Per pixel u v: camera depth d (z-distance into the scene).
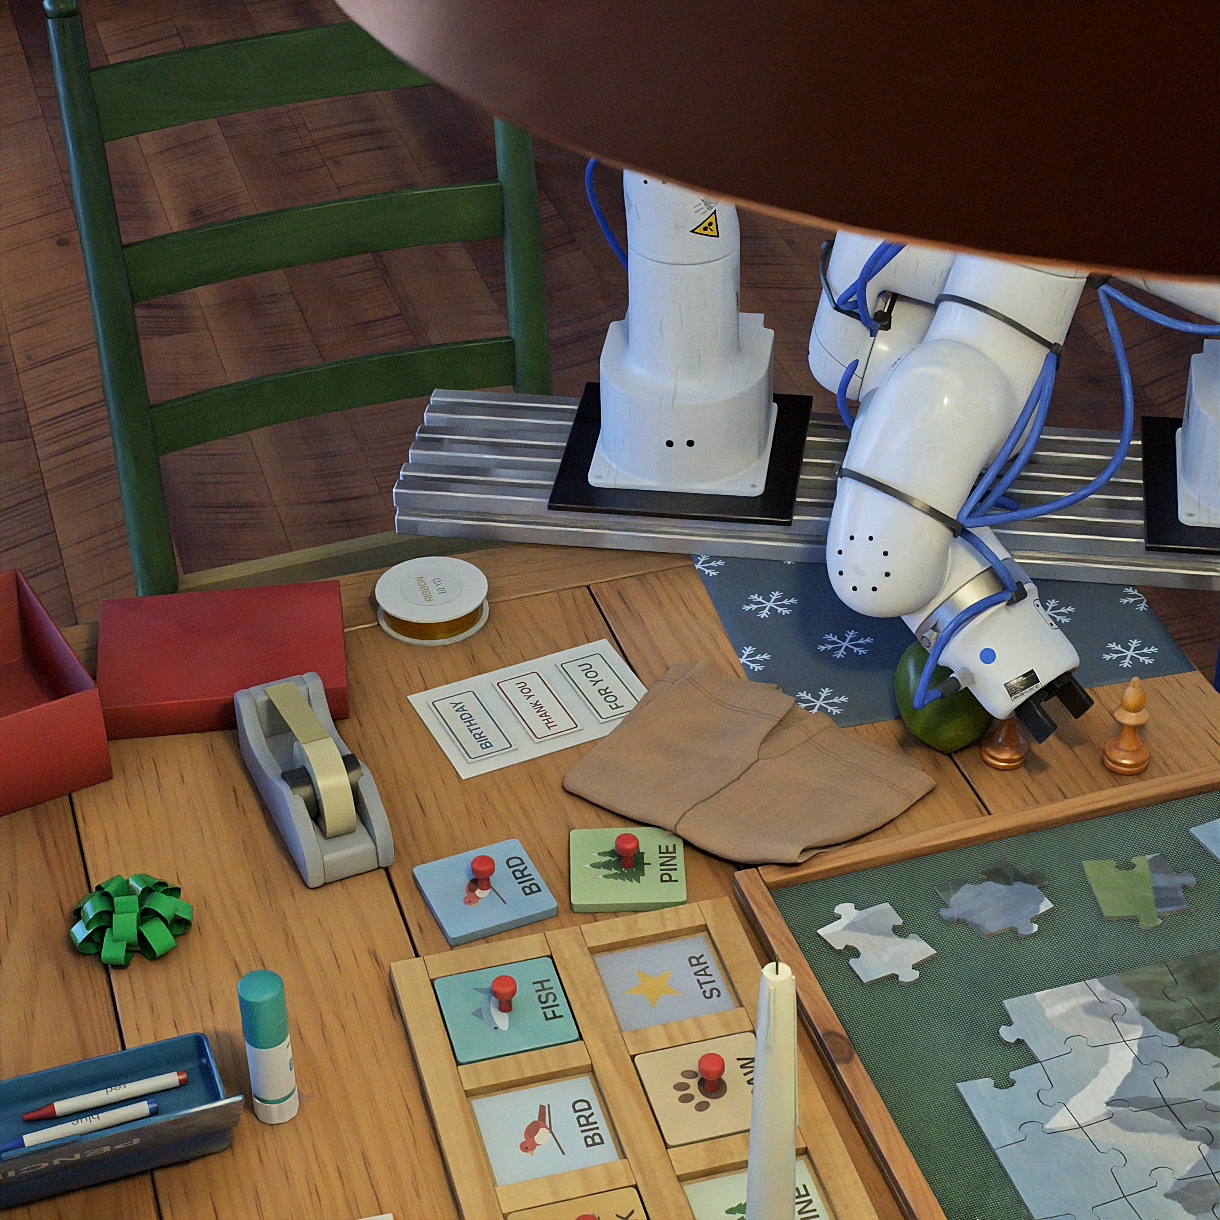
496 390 3.565
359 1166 1.382
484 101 0.482
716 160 0.450
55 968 1.514
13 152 4.237
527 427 1.947
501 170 2.286
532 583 1.835
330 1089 1.429
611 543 1.864
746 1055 1.427
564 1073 1.424
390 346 3.673
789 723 1.679
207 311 3.770
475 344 2.361
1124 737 1.637
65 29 2.095
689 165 0.452
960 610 1.540
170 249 2.220
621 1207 1.338
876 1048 1.435
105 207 2.166
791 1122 1.059
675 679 1.724
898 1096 1.404
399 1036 1.462
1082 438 1.908
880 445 1.500
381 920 1.543
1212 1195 1.338
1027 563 1.819
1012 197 0.428
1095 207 0.424
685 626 1.788
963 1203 1.341
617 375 1.835
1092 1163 1.358
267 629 1.746
